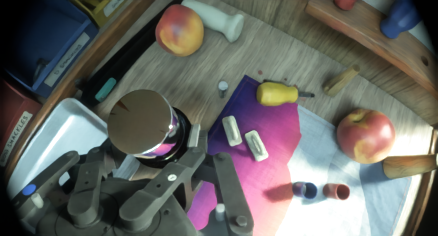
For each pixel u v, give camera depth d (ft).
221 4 1.133
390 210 0.831
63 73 0.991
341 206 0.839
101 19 1.051
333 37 0.942
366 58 0.924
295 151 0.904
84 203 0.277
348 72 0.803
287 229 0.814
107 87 0.905
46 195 0.340
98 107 0.954
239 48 1.052
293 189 0.841
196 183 0.441
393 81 0.928
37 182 0.337
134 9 1.025
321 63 1.037
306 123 0.940
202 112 0.954
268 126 0.934
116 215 0.293
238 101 0.965
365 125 0.728
